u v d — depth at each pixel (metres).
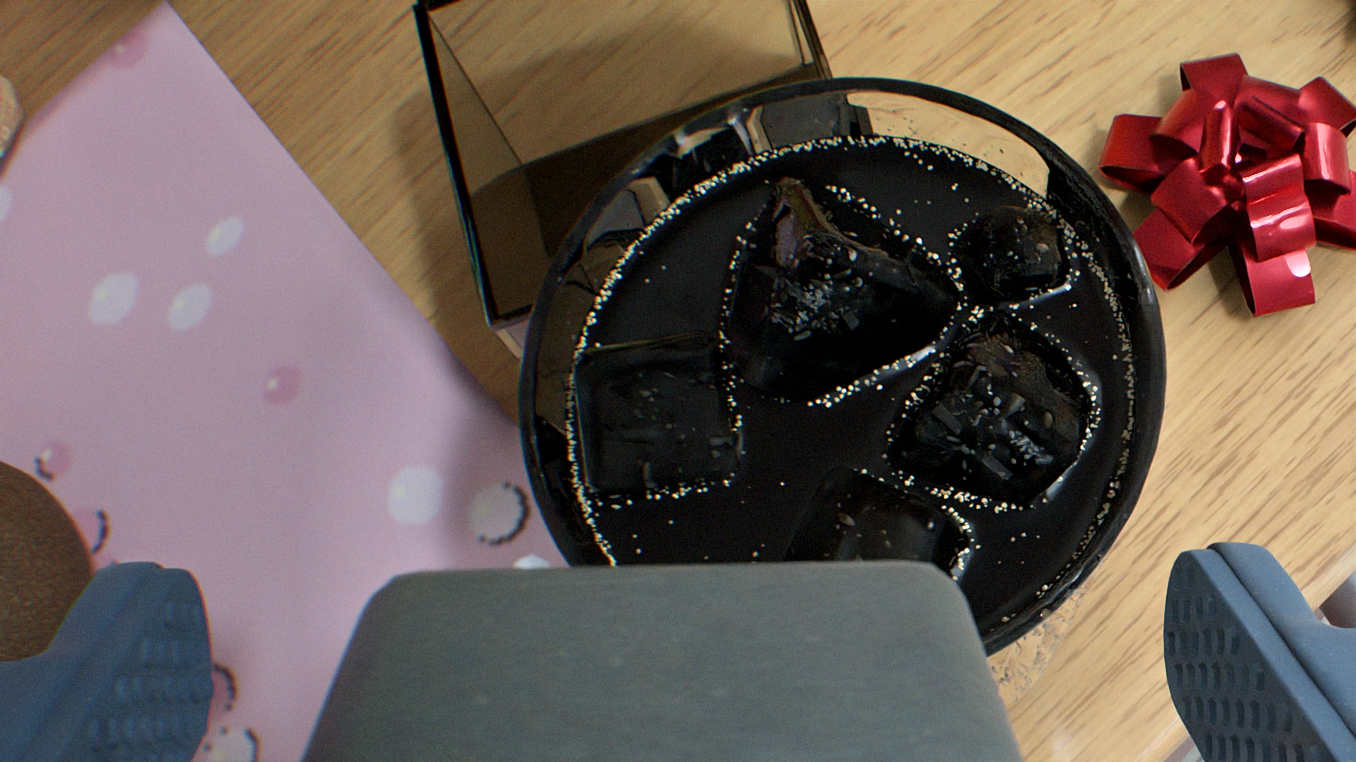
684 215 0.225
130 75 0.362
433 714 0.064
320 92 0.367
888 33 0.385
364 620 0.073
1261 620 0.169
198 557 0.338
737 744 0.066
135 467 0.341
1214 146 0.354
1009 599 0.217
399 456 0.349
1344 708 0.151
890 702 0.070
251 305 0.353
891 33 0.385
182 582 0.151
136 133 0.359
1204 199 0.357
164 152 0.359
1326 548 0.367
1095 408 0.224
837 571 0.083
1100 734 0.353
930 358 0.224
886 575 0.083
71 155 0.356
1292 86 0.392
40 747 0.116
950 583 0.084
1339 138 0.367
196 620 0.154
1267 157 0.365
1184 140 0.359
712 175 0.226
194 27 0.367
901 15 0.386
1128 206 0.381
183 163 0.359
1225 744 0.173
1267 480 0.369
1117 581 0.360
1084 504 0.221
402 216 0.362
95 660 0.131
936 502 0.219
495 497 0.349
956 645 0.077
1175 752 0.968
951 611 0.080
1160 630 0.359
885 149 0.230
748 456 0.218
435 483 0.349
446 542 0.346
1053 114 0.384
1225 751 0.173
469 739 0.063
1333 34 0.397
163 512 0.339
